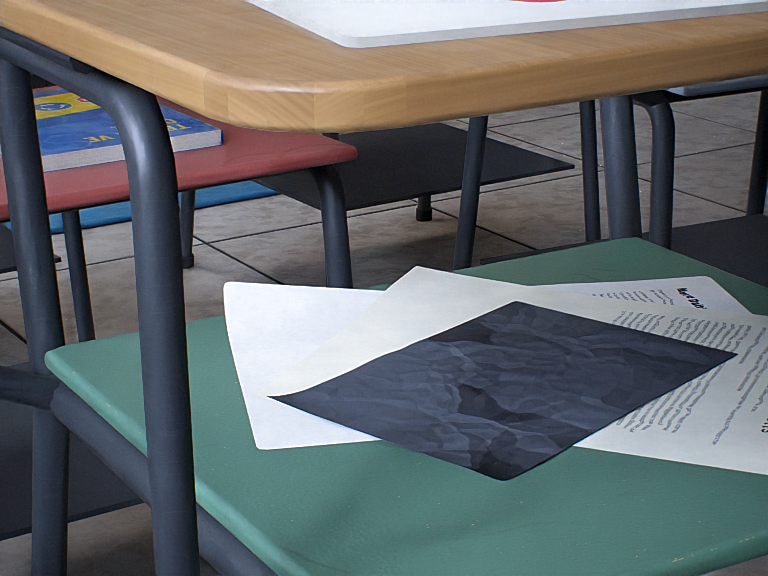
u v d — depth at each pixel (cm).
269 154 140.6
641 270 109.7
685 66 50.6
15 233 97.3
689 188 302.6
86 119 148.2
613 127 115.2
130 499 145.4
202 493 80.2
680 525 75.5
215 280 259.1
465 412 87.6
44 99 156.3
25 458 153.9
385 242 275.8
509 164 249.3
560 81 48.5
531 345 96.7
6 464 152.7
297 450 84.1
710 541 74.0
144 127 61.2
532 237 276.6
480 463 81.9
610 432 85.2
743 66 51.6
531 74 48.0
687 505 77.4
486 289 105.7
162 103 159.9
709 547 73.6
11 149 96.1
